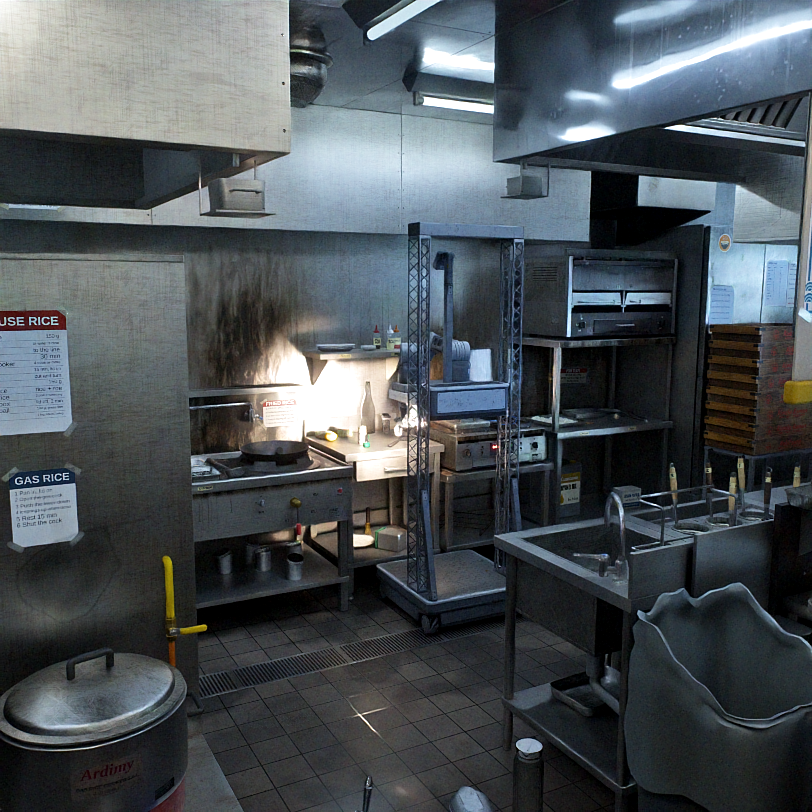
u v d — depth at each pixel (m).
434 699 3.357
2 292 1.953
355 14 2.382
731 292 5.209
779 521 2.507
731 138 2.260
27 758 1.685
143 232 4.228
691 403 5.273
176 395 2.181
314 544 4.789
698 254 5.143
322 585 4.175
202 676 3.542
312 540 4.814
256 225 3.643
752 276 5.282
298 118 3.671
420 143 3.975
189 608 2.274
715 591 2.199
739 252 5.197
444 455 4.734
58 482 2.065
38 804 1.695
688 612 2.182
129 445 2.139
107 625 2.172
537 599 2.793
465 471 4.711
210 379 4.491
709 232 5.061
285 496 4.004
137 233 4.214
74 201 2.596
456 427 4.689
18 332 1.978
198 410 4.465
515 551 2.796
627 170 2.947
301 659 3.710
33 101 1.338
